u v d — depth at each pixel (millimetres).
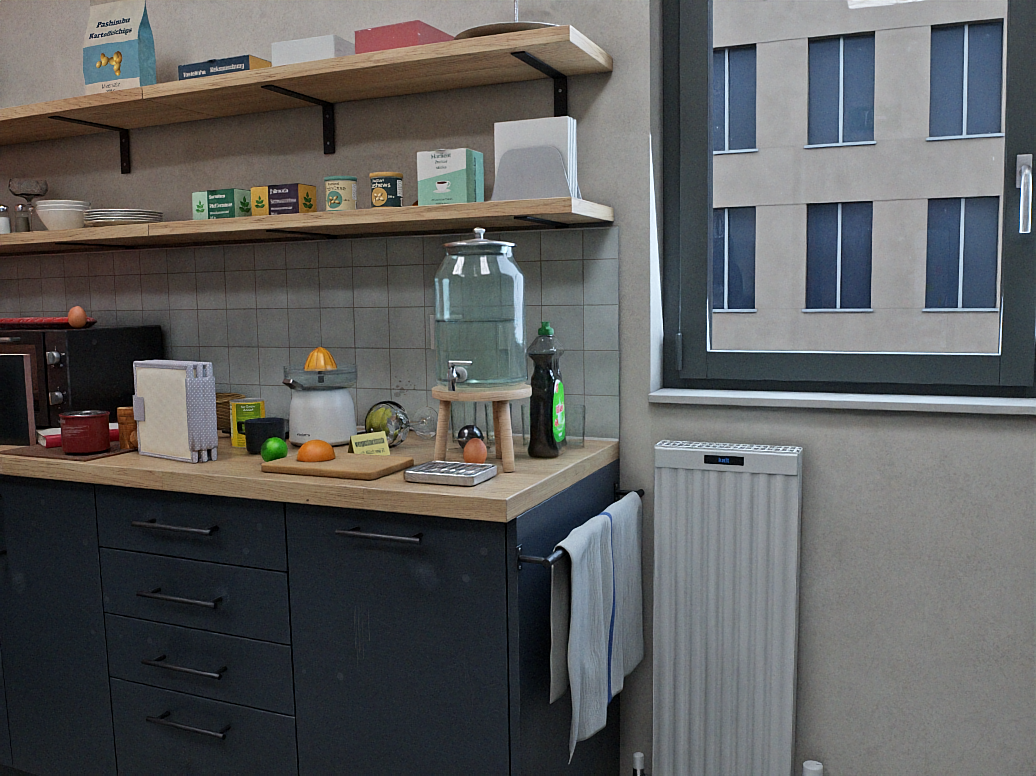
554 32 1722
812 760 1949
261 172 2347
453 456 1872
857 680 1895
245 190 2179
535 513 1593
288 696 1750
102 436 1932
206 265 2437
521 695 1559
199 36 2381
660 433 2006
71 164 2607
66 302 2658
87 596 1940
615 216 1994
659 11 1991
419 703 1633
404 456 1880
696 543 1896
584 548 1605
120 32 2247
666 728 1966
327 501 1615
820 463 1879
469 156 1913
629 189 1975
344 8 2202
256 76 1998
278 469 1713
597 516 1744
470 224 2008
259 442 1916
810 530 1901
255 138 2344
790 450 1835
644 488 2034
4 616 2057
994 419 1741
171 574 1836
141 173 2506
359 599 1660
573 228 2023
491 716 1577
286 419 2340
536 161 1840
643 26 1925
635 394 2019
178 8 2398
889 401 1791
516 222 1972
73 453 1917
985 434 1750
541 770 1658
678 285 2066
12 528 2013
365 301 2254
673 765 1974
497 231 2095
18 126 2414
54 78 2600
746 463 1837
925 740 1853
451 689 1603
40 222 2680
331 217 1960
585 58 1846
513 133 1860
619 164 1978
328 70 1924
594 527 1683
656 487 1923
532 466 1750
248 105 2236
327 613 1692
